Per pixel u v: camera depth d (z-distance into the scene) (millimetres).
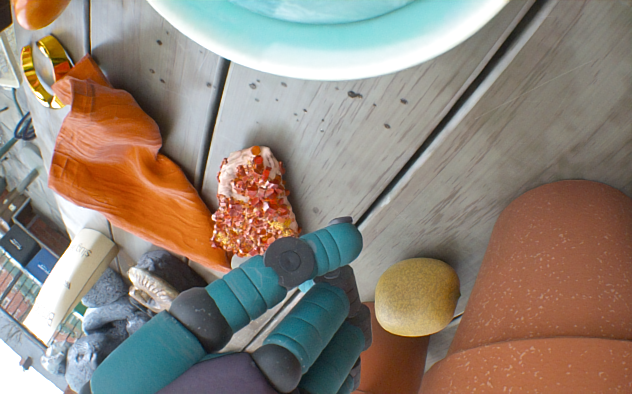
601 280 115
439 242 228
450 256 233
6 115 2395
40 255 3237
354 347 151
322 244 140
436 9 69
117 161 262
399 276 224
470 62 147
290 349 121
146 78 224
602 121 136
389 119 183
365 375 251
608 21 109
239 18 89
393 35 76
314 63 85
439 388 123
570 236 136
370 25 80
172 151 266
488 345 117
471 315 149
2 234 3469
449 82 157
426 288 213
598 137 142
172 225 288
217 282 129
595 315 105
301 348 123
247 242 268
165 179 266
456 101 163
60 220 3410
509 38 144
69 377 476
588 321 105
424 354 283
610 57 117
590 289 113
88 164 254
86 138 220
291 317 133
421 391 140
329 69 84
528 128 156
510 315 126
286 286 132
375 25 79
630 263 118
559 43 125
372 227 241
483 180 185
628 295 108
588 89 131
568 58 127
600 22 111
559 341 100
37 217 3716
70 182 248
